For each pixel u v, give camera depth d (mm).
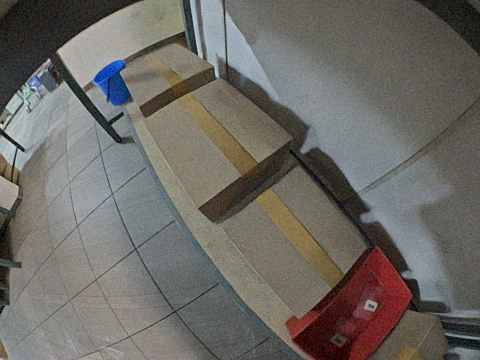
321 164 645
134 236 701
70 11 75
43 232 623
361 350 318
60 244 622
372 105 334
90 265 615
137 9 873
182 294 622
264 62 539
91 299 540
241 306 457
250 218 407
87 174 807
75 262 602
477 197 162
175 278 647
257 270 362
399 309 348
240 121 464
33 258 530
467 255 202
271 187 438
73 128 951
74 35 112
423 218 339
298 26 339
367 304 426
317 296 338
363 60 279
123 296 582
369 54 257
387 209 461
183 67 539
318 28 304
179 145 429
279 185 441
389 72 246
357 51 275
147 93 482
